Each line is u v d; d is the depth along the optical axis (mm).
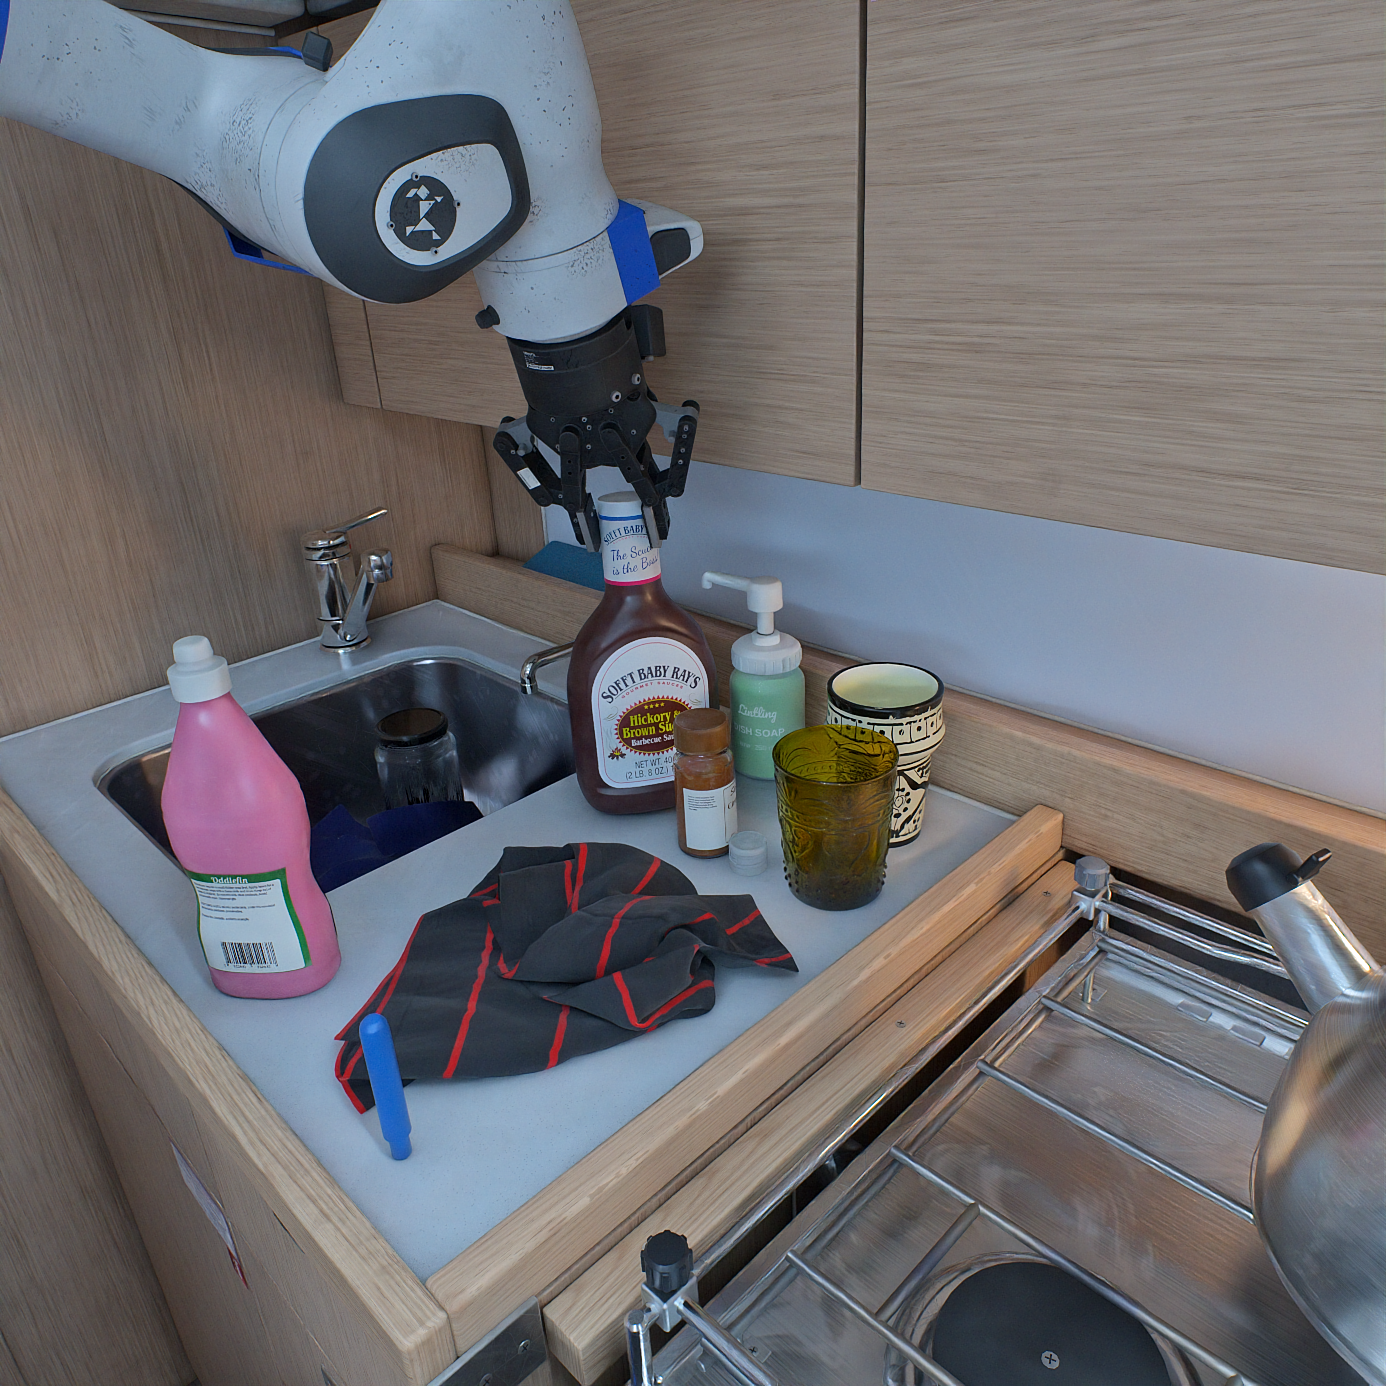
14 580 976
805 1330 485
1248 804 654
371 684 1129
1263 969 611
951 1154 569
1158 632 764
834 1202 526
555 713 1041
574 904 677
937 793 818
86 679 1042
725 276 713
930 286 608
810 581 988
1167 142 497
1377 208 448
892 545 907
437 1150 530
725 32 650
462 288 928
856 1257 517
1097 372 556
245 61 524
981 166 564
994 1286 472
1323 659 690
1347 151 449
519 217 520
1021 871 719
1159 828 701
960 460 631
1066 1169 557
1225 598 722
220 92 519
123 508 1025
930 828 773
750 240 688
